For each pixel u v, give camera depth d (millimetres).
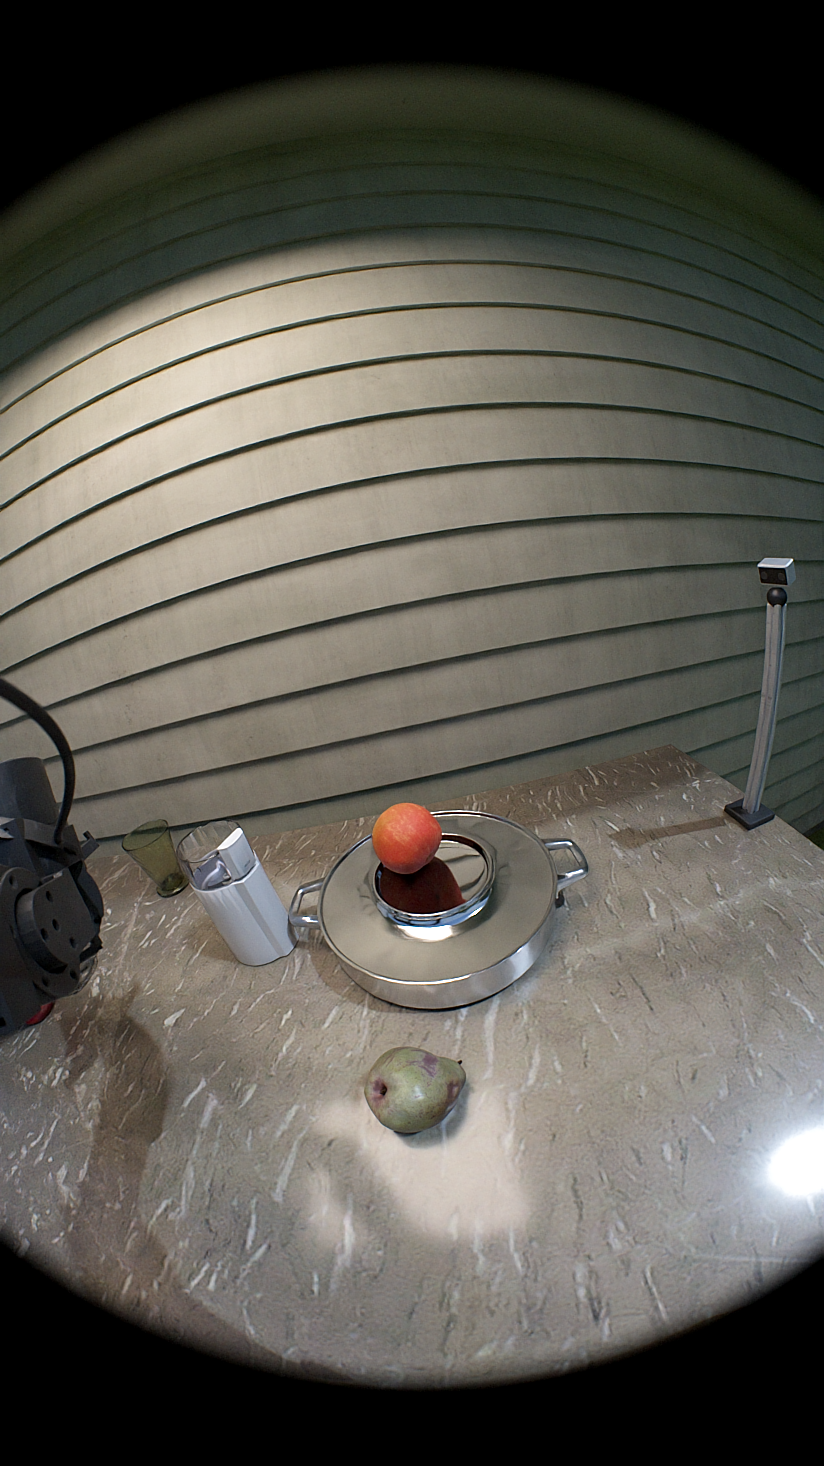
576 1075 249
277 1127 234
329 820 821
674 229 393
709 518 687
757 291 453
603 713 811
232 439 543
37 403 429
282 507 607
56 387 429
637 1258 94
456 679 750
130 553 591
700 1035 242
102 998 362
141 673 671
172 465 541
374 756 784
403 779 802
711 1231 91
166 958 436
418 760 795
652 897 410
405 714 757
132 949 450
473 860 460
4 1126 157
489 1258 121
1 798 138
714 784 572
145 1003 362
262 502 591
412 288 471
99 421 481
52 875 139
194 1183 172
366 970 339
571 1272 99
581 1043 276
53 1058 262
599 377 564
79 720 675
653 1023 271
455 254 442
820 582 764
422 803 832
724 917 347
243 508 589
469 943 355
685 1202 120
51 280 307
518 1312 78
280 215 367
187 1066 288
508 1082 258
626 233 414
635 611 737
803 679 871
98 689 666
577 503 651
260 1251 125
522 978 359
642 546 693
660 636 768
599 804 609
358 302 473
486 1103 243
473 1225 147
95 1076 255
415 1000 333
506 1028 309
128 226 296
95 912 173
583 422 599
